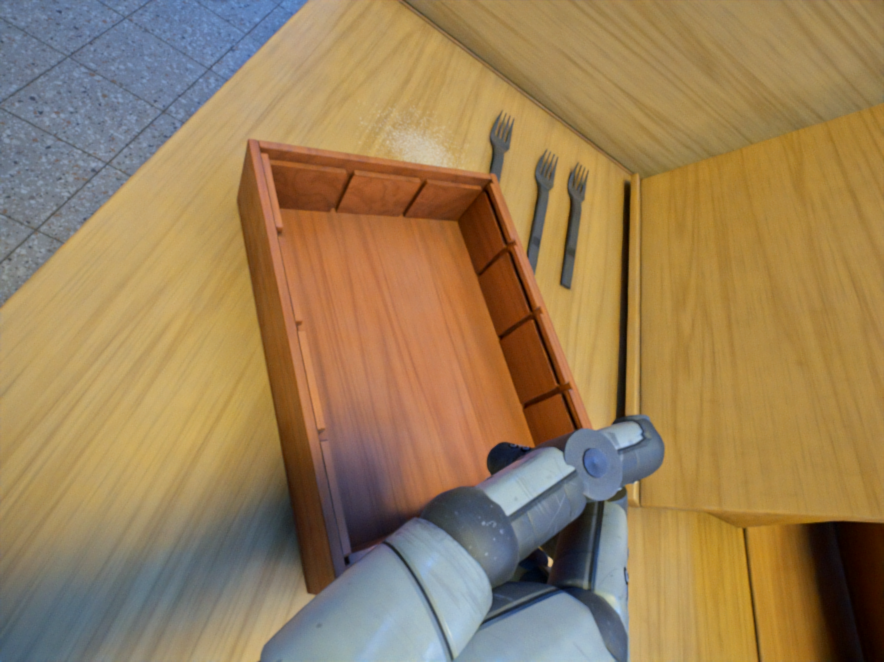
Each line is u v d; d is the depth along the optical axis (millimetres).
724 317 448
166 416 262
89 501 231
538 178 538
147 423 257
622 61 555
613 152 649
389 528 291
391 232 391
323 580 230
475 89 556
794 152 522
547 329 353
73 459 235
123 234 291
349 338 331
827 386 366
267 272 276
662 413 425
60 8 1293
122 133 1233
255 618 245
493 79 586
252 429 282
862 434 336
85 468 236
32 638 204
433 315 377
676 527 422
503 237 388
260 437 282
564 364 346
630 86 575
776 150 537
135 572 229
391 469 307
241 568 251
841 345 379
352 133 426
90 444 241
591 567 99
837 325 389
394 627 73
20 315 249
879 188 442
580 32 541
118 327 269
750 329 427
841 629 478
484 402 366
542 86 600
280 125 388
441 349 367
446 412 345
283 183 323
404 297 370
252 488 269
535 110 606
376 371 331
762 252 468
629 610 361
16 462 224
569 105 611
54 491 227
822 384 369
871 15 468
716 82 549
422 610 76
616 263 552
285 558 263
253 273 309
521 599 87
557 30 545
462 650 76
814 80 524
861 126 494
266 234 270
